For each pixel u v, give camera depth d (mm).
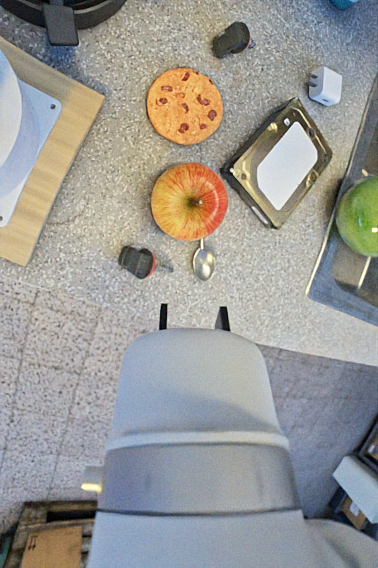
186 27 245
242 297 353
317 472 2438
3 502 1247
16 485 1251
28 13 188
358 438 2594
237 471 68
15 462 1219
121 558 56
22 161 183
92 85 231
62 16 176
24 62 192
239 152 294
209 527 56
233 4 255
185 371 104
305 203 356
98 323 1219
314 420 2093
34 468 1267
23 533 1180
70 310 1159
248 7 262
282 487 70
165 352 112
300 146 302
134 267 259
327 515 2917
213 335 119
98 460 1402
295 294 387
